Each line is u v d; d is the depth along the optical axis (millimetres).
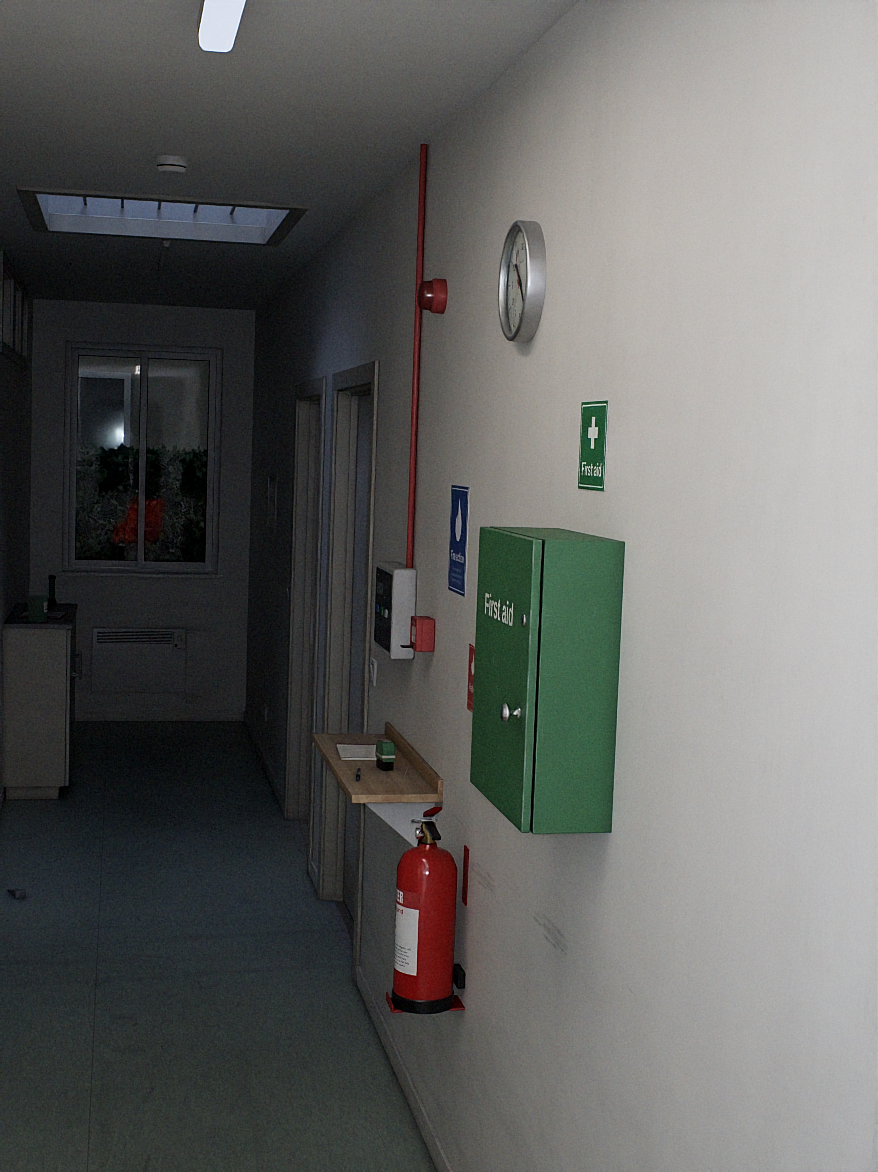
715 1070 2170
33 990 5133
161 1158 3964
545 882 3045
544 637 2587
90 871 6569
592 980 2736
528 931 3164
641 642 2511
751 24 2107
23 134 4408
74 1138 4058
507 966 3327
